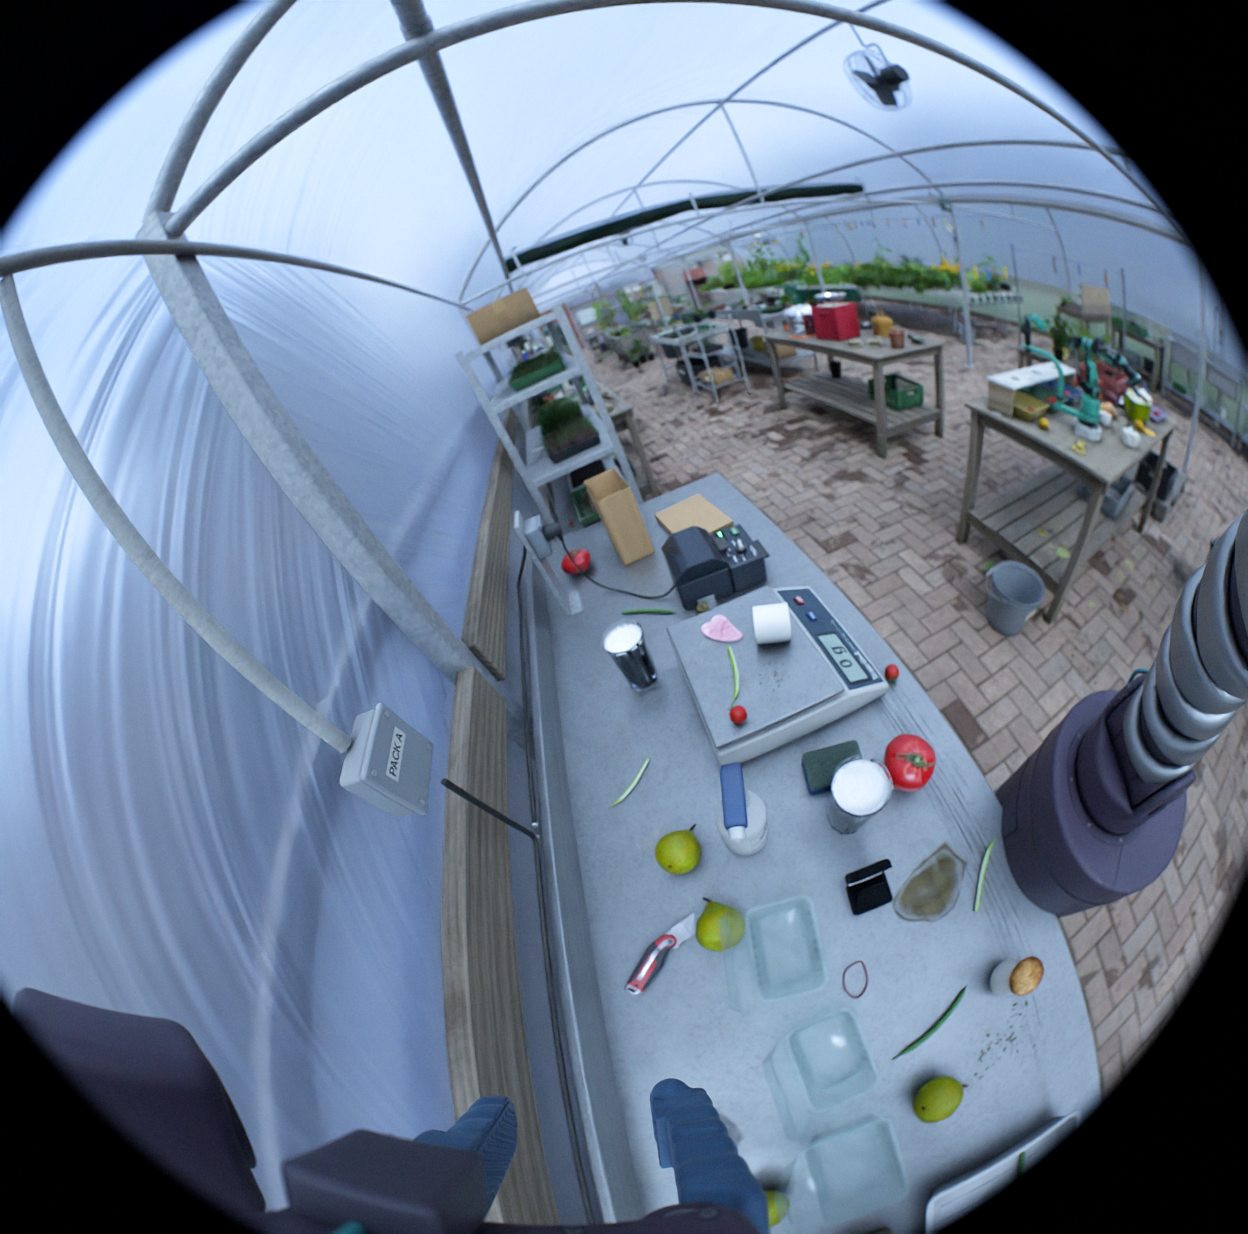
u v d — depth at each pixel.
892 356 1.893
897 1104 0.153
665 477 3.392
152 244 0.136
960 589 1.510
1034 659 1.098
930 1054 0.188
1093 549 0.962
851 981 0.327
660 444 3.959
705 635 0.733
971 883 0.329
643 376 6.575
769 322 3.753
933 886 0.360
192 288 0.231
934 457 2.209
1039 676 1.046
